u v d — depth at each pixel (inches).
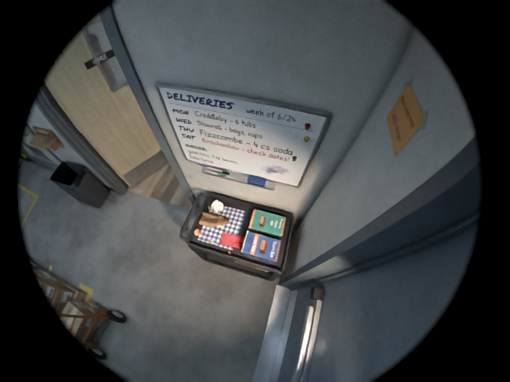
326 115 29.87
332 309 35.19
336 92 27.05
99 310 69.32
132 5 22.83
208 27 24.09
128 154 88.26
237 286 79.31
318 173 43.18
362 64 22.80
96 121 68.42
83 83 57.11
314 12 19.66
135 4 22.68
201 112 36.89
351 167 31.14
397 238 18.35
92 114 65.75
